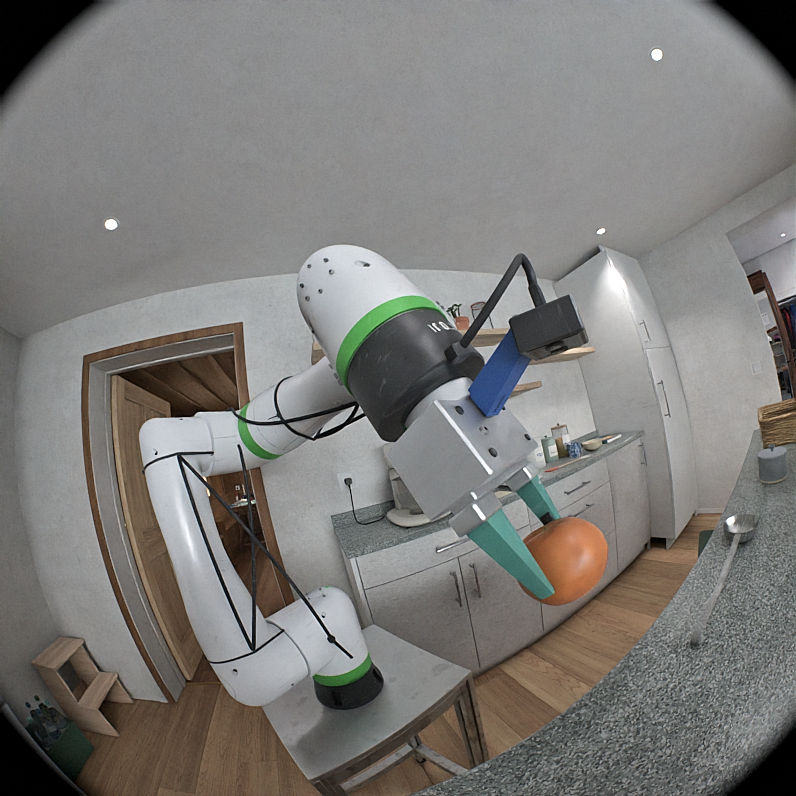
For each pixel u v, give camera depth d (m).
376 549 0.986
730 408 1.402
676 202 1.144
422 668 0.501
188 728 0.623
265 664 0.308
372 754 0.280
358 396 0.219
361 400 0.217
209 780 0.343
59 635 0.569
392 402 0.190
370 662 0.472
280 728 0.321
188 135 0.537
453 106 0.697
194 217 0.889
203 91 0.413
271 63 0.416
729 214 1.023
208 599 0.318
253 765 0.512
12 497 0.624
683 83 0.336
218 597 0.328
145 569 1.144
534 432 1.854
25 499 0.710
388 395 0.191
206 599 0.317
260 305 1.431
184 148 0.576
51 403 0.899
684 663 0.151
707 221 1.227
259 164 0.778
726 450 1.446
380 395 0.196
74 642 0.575
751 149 0.439
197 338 1.286
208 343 1.367
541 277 2.184
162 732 0.519
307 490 1.345
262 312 1.429
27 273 0.536
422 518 1.100
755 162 0.507
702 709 0.077
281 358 1.422
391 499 1.469
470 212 1.318
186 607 0.311
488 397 0.189
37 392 0.857
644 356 1.601
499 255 1.778
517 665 1.069
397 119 0.734
